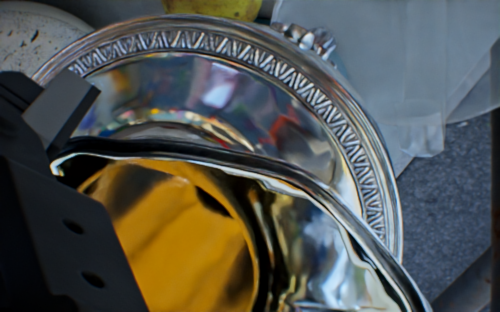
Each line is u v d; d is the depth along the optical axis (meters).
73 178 0.199
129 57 0.219
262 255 0.185
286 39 0.224
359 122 0.215
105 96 0.219
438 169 1.731
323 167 0.214
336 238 0.164
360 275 0.167
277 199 0.166
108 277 0.112
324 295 0.175
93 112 0.220
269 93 0.214
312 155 0.214
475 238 1.860
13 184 0.117
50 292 0.102
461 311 1.176
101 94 0.220
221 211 0.284
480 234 1.850
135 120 0.216
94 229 0.120
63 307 0.099
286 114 0.214
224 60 0.215
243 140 0.213
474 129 1.650
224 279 0.276
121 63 0.219
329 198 0.162
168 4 0.641
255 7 0.635
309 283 0.176
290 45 0.214
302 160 0.214
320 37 0.290
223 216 0.283
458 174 1.735
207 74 0.215
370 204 0.216
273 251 0.179
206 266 0.277
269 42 0.215
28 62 0.643
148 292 0.269
